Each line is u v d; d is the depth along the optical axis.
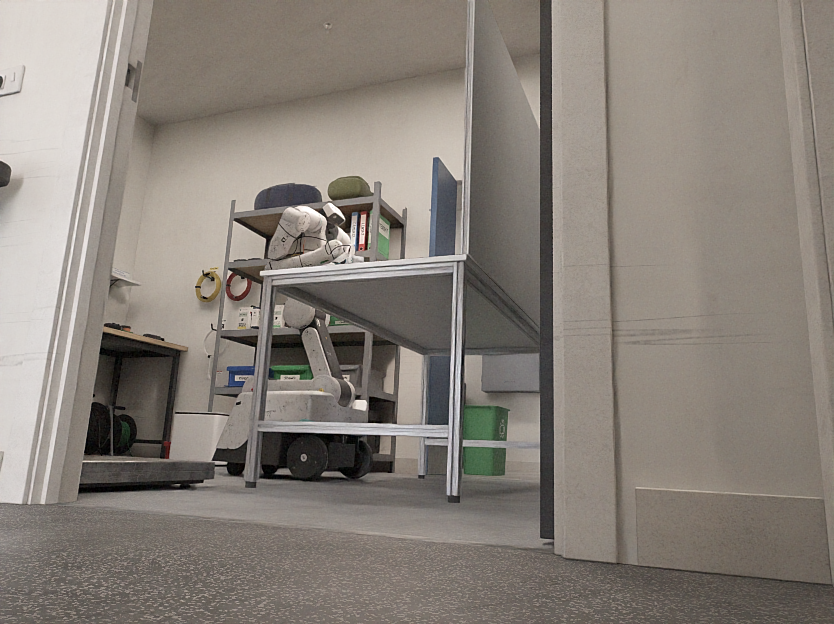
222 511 1.278
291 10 4.215
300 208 2.943
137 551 0.769
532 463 6.554
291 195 4.573
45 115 1.500
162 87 5.196
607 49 1.010
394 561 0.779
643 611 0.573
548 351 1.054
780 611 0.597
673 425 0.854
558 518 0.902
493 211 2.231
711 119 0.926
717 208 0.895
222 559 0.741
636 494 0.842
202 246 5.312
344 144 5.004
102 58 1.465
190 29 4.454
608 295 0.910
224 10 4.244
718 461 0.825
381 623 0.494
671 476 0.842
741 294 0.859
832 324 0.731
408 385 4.353
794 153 0.831
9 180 1.449
